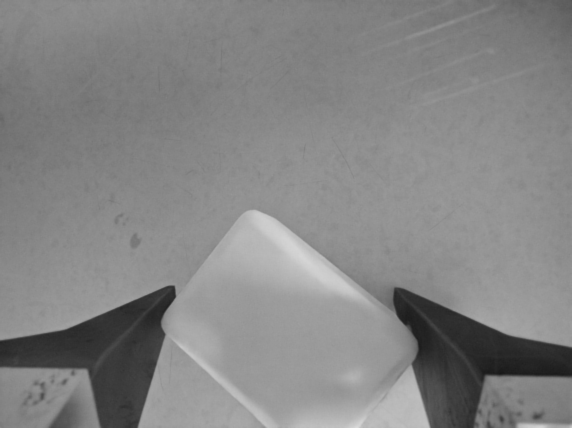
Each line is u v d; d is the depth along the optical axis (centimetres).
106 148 17.3
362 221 15.3
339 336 11.1
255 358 11.5
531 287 14.1
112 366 8.9
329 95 15.9
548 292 14.0
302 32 16.3
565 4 14.8
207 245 16.2
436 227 14.8
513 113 14.7
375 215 15.2
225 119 16.5
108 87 17.5
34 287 17.2
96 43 17.8
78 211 17.2
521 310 14.1
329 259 15.3
